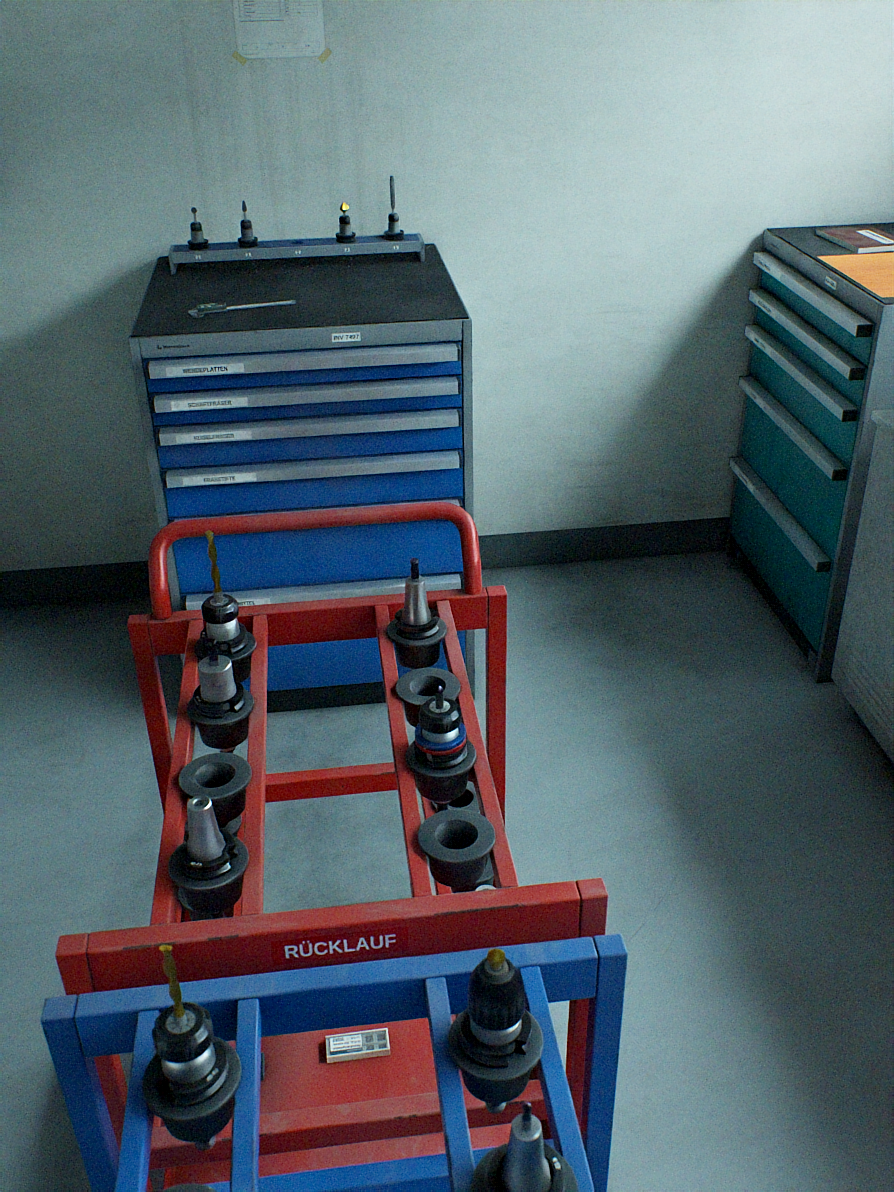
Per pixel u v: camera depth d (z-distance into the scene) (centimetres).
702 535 357.0
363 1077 178.6
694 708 289.6
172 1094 98.9
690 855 244.5
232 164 284.6
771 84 291.6
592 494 344.7
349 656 282.9
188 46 270.2
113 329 301.3
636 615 328.5
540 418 329.9
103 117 275.5
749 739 278.4
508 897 118.3
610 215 303.1
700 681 299.8
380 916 116.4
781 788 262.7
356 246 279.8
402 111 283.5
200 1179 164.6
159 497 255.0
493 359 319.1
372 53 276.0
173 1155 130.5
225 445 250.9
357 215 294.7
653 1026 207.0
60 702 296.3
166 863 123.7
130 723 288.0
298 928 115.2
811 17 284.8
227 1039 110.5
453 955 111.8
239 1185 92.1
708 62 287.0
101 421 313.5
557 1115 97.0
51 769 272.8
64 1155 187.2
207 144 281.5
